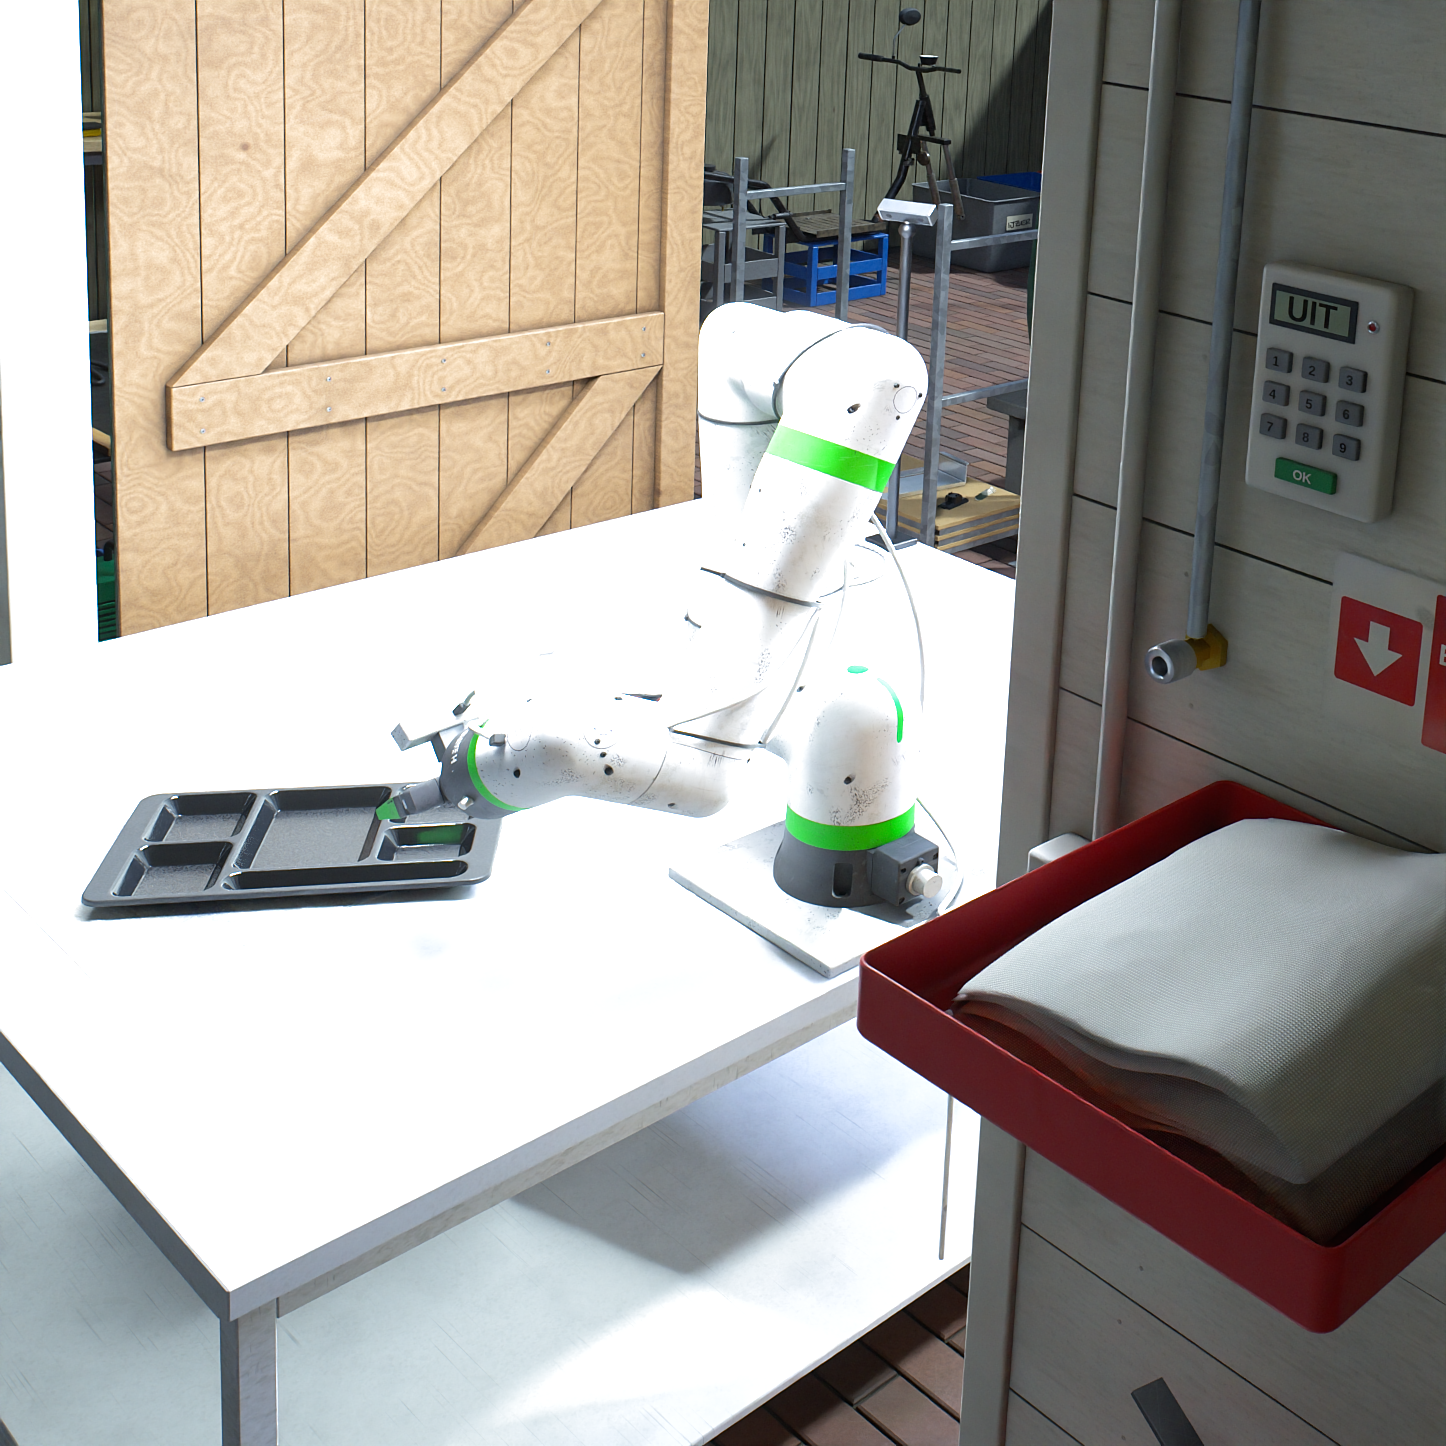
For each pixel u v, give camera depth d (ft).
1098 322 3.862
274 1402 4.834
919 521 15.123
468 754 5.821
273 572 9.076
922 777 7.488
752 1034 5.823
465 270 9.562
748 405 6.565
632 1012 5.856
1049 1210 4.215
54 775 7.062
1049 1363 4.265
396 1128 5.263
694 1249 6.994
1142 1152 2.656
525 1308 6.661
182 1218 4.872
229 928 6.158
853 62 27.325
